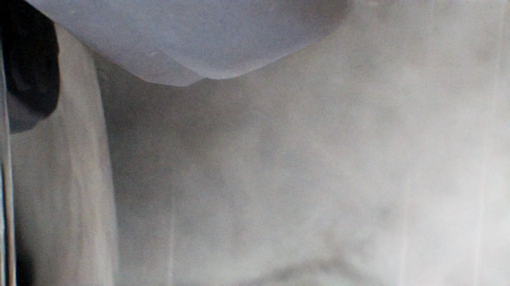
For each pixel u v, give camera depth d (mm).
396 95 175
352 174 178
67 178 72
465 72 172
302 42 75
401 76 174
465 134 173
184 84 78
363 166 177
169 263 186
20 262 67
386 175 176
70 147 74
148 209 186
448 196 175
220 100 181
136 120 185
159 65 73
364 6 174
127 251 188
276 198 181
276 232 181
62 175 72
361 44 175
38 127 70
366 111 176
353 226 178
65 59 76
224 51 71
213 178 183
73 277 72
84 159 76
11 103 68
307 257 181
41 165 70
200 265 185
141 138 185
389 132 175
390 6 173
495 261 174
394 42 174
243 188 182
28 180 68
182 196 184
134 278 188
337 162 178
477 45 171
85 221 74
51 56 74
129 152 186
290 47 74
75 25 68
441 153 174
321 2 74
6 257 62
